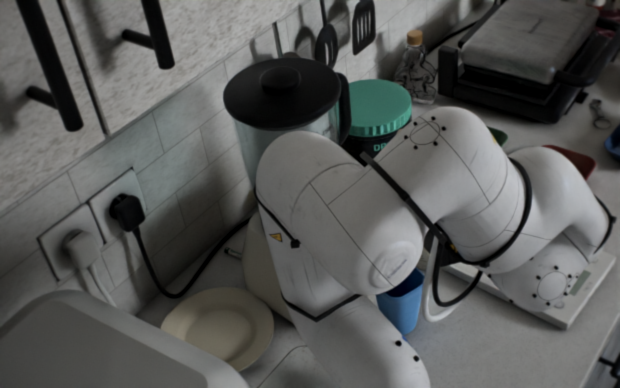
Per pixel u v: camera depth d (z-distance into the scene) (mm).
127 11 522
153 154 1062
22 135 487
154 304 1162
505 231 607
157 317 1141
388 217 534
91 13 498
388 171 543
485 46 1422
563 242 701
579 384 983
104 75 525
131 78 547
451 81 1462
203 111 1117
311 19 1261
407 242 544
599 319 1060
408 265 555
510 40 1431
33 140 495
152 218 1106
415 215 540
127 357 698
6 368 701
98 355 703
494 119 1443
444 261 810
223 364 697
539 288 700
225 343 1082
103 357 701
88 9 495
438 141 540
